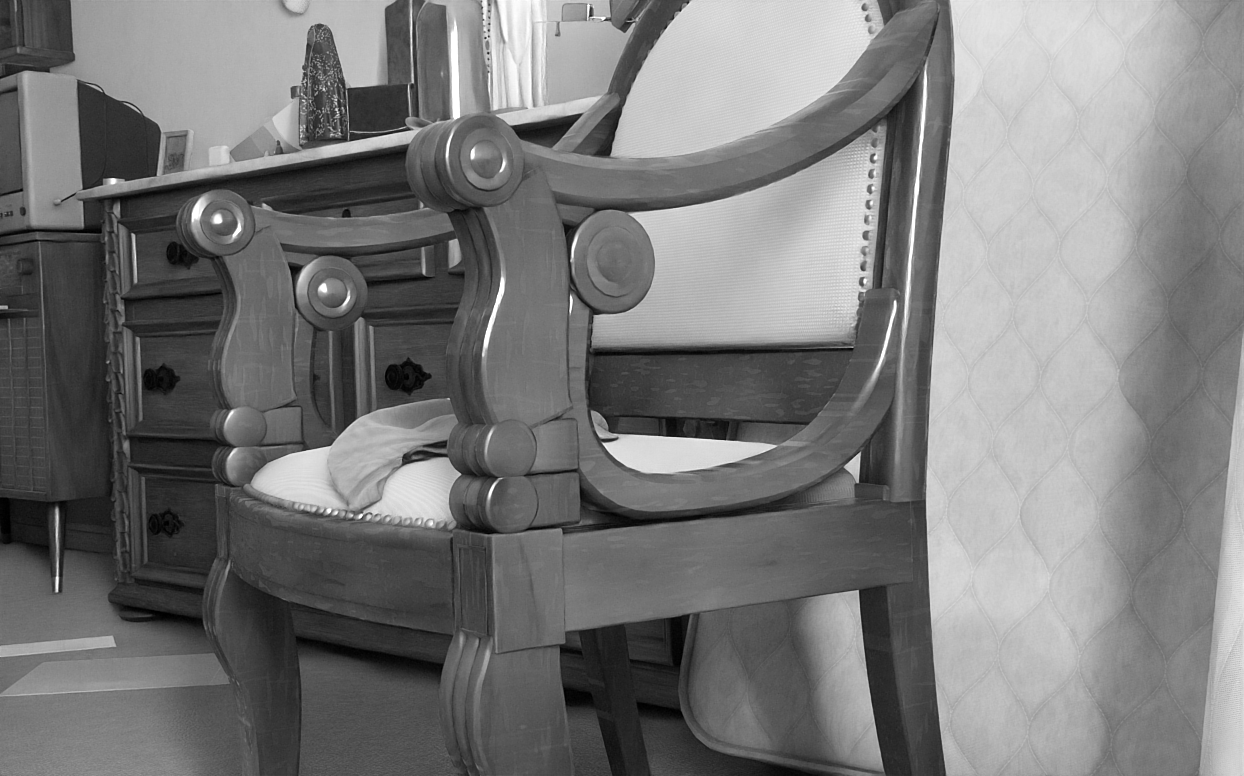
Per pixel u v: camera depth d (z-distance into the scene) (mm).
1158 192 1613
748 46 1467
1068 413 1600
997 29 1798
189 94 3773
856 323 1317
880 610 1287
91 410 3455
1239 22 1609
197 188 2814
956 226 1753
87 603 3307
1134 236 1615
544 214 1080
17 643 2867
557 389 1088
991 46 1798
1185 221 1584
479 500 1064
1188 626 1461
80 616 3142
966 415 1672
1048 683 1524
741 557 1188
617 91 1692
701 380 1525
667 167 1142
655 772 1870
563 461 1093
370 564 1168
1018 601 1569
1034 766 1513
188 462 2877
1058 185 1689
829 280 1334
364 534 1172
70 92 3510
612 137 1696
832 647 1683
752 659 1741
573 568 1103
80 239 3433
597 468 1115
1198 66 1626
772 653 1727
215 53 3685
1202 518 1482
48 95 3479
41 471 3428
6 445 3540
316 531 1228
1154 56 1661
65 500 3420
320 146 2561
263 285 1516
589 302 1104
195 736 2119
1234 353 1512
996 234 1719
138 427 2976
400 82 3020
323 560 1220
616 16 2154
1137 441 1546
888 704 1297
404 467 1245
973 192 1755
